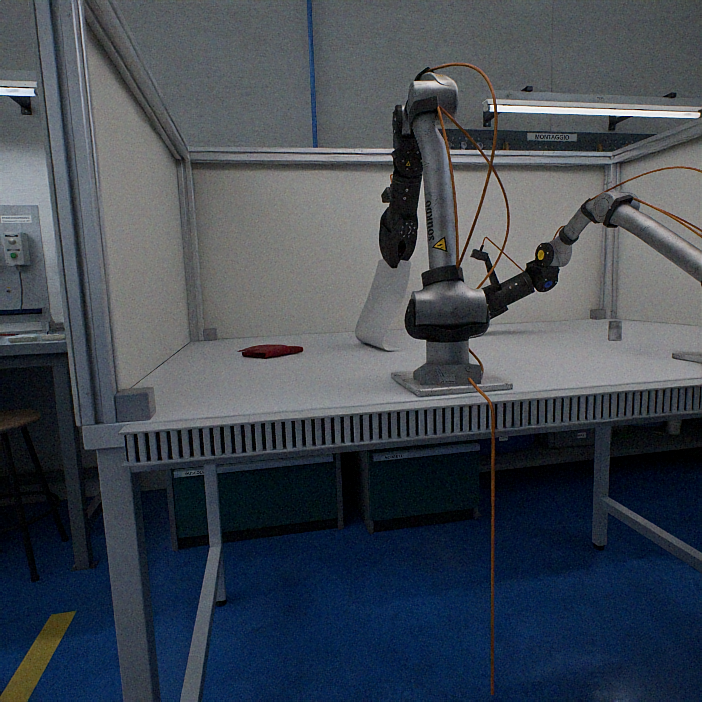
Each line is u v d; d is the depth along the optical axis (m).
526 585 1.702
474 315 0.720
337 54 2.541
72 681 1.351
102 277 0.582
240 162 1.518
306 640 1.476
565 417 0.680
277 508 2.069
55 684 1.343
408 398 0.676
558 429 0.726
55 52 0.544
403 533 2.085
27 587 1.795
